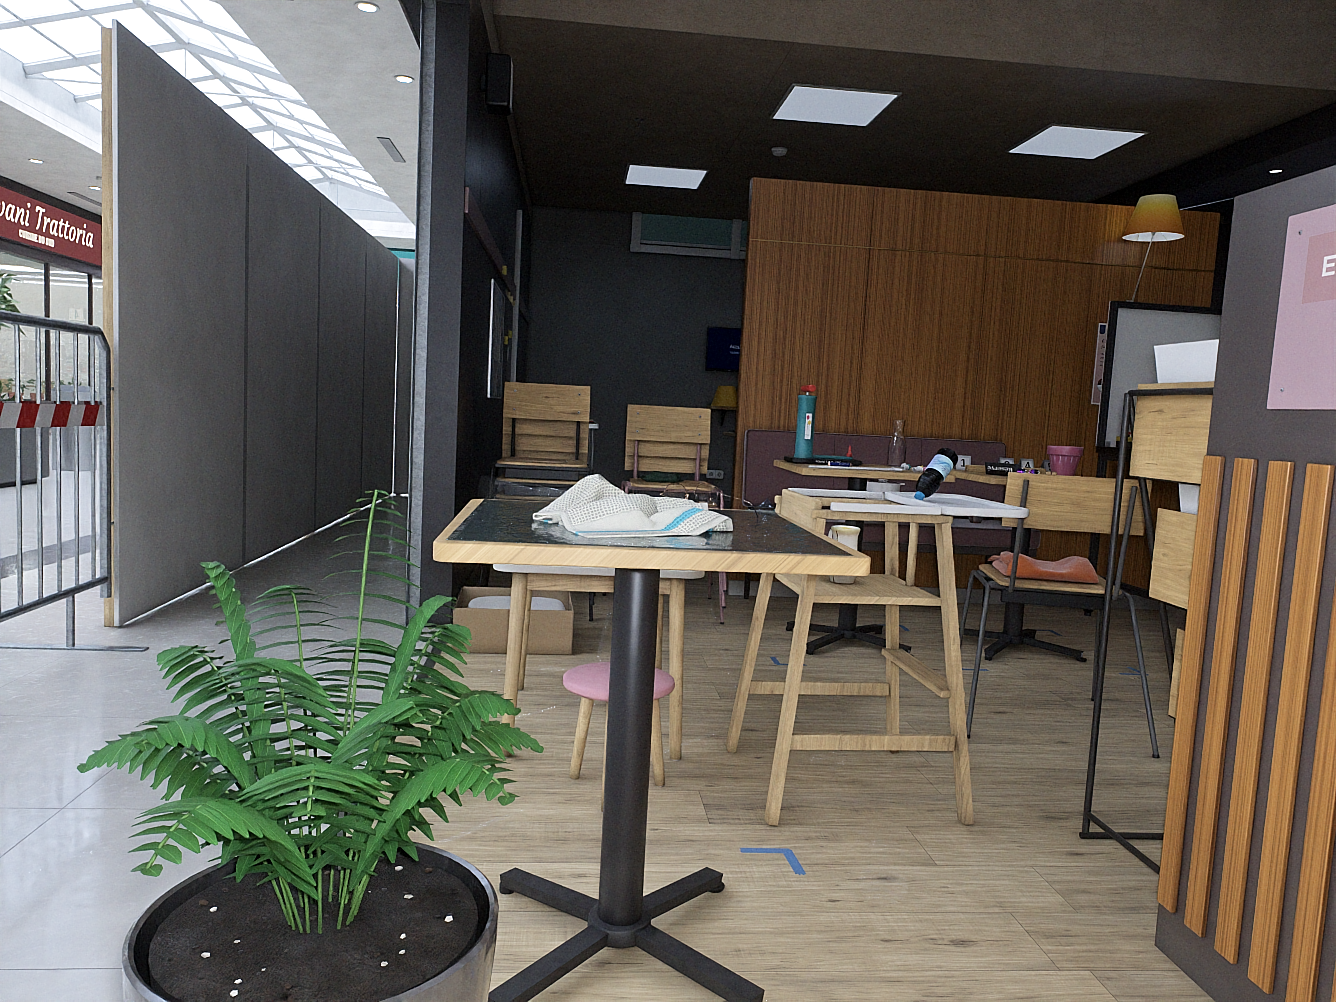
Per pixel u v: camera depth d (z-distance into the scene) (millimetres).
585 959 1562
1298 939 1411
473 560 1261
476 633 3521
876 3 4739
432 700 837
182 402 4103
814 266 4816
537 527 1461
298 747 1008
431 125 3759
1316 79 4988
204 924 913
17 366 2929
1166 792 2520
